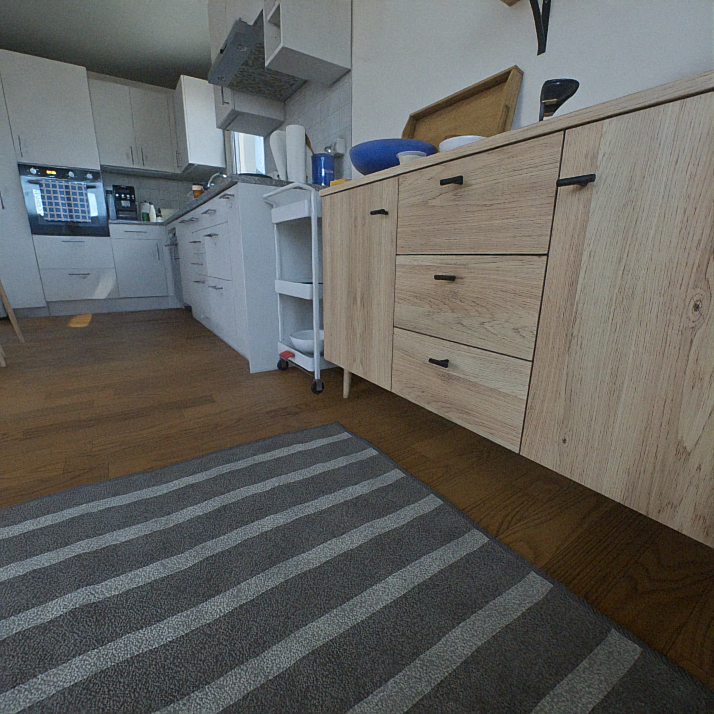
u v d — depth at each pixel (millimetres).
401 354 1033
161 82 3764
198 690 460
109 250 3474
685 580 634
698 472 505
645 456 558
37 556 663
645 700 450
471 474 954
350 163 1807
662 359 524
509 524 774
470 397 841
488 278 756
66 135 3112
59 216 3133
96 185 3290
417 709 445
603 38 862
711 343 476
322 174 1797
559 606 580
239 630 538
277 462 989
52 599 580
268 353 1791
